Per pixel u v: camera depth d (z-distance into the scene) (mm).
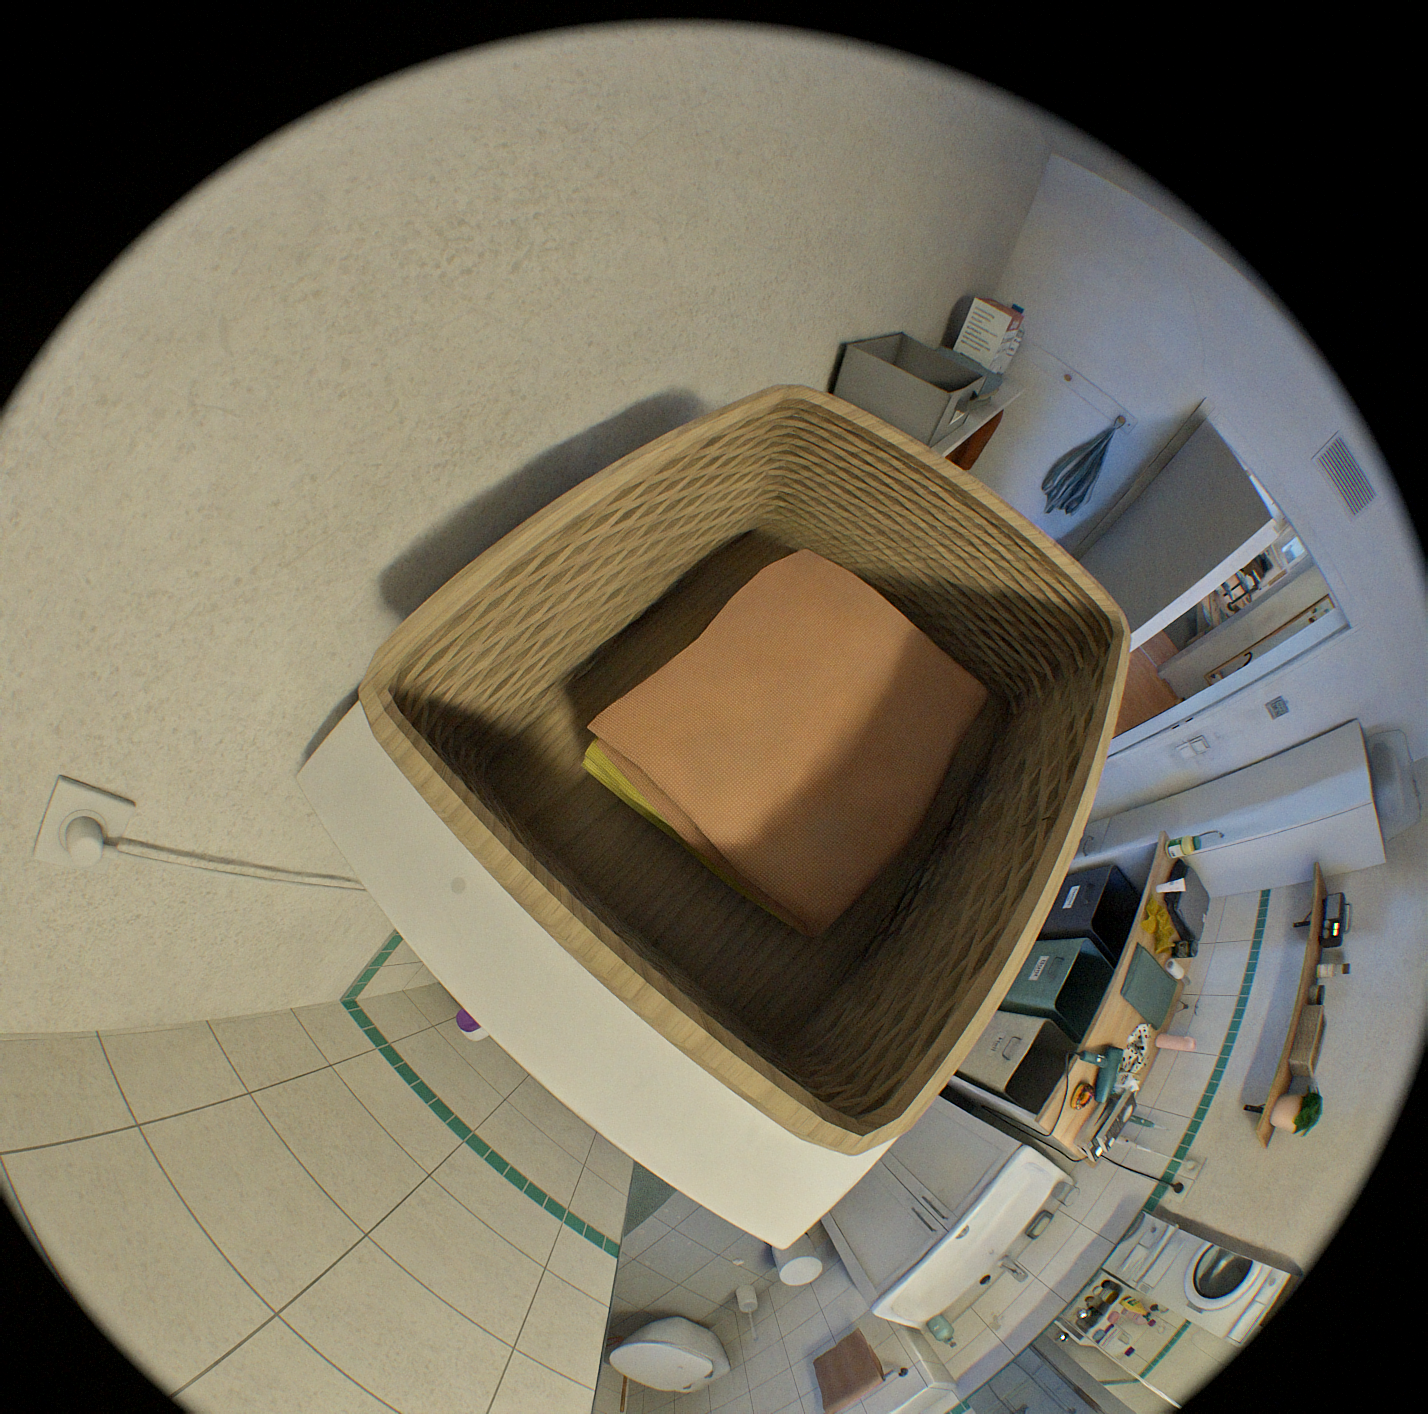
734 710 256
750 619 276
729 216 203
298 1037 542
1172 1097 784
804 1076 204
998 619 284
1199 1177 460
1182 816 1273
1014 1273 739
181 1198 156
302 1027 569
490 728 284
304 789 318
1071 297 431
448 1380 188
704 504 284
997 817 239
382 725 162
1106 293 335
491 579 188
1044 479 1046
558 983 288
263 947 450
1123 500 846
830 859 238
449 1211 477
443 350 199
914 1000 187
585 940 145
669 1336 1139
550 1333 348
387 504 273
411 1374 169
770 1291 1457
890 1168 1438
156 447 89
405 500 284
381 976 819
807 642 270
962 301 561
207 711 240
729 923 293
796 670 264
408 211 82
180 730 223
